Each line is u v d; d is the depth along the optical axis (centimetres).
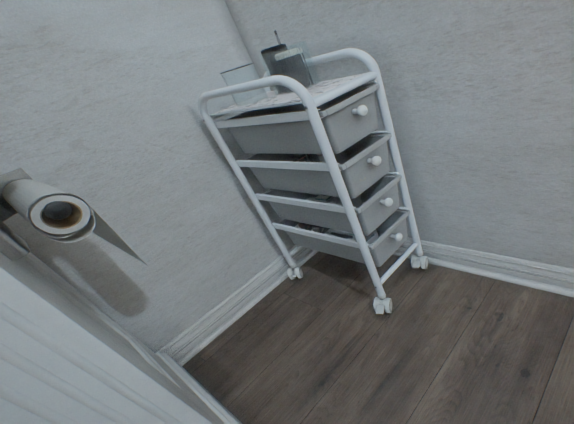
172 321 98.6
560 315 80.4
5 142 65.8
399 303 97.9
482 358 76.6
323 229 102.2
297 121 70.5
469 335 82.6
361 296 104.7
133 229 85.7
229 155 92.9
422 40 66.7
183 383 75.1
